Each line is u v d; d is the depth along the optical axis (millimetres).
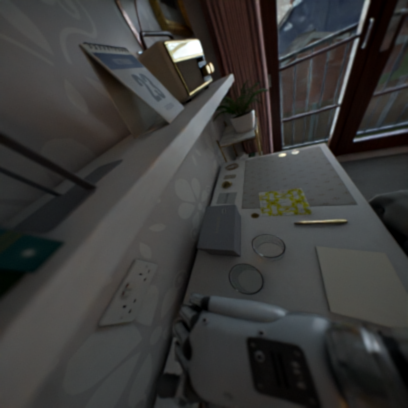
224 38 790
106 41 340
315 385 92
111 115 330
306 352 102
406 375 77
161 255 417
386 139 1254
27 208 190
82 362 235
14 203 193
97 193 122
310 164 654
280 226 499
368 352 86
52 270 66
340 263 362
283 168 704
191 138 188
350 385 82
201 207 677
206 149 815
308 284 362
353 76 953
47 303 59
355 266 348
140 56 309
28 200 204
